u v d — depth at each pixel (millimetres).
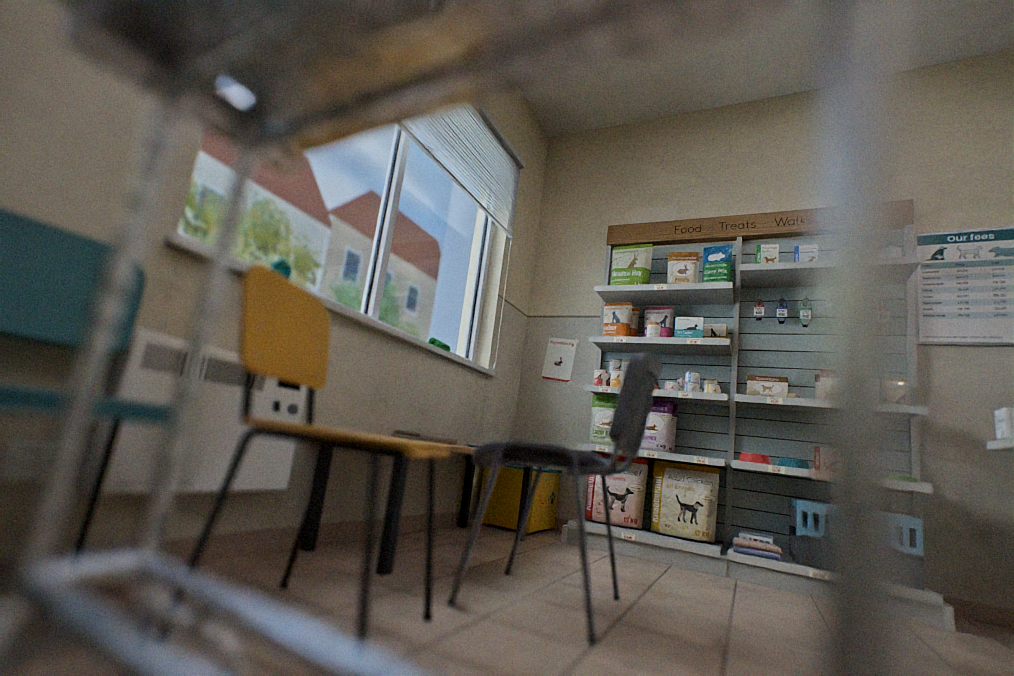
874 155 210
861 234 206
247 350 1158
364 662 424
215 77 591
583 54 566
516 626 1365
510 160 3304
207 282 695
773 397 2552
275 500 1796
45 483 550
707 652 1366
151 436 1341
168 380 1376
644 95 3404
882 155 209
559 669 1126
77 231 1258
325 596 1396
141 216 618
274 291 1276
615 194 3618
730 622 1687
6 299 1085
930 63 2895
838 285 209
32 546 539
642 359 1465
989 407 2454
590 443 3036
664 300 3165
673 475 2796
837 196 217
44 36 1202
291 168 835
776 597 2154
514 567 2053
